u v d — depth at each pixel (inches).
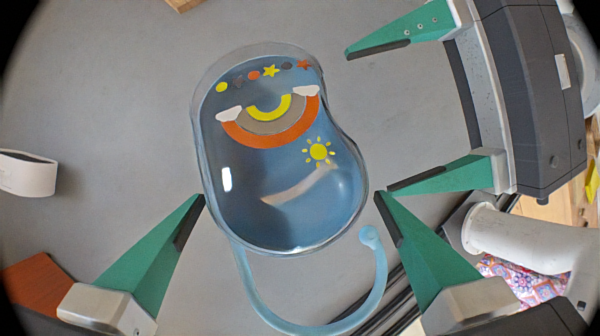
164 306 12.94
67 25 9.92
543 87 2.86
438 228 17.00
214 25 12.47
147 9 11.32
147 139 12.14
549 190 3.20
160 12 11.56
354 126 15.02
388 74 15.36
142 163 12.17
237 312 14.10
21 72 9.26
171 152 12.55
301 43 13.81
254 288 3.66
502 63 3.21
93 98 11.05
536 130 3.02
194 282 13.34
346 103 14.78
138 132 11.98
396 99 15.63
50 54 9.83
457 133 17.22
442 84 16.57
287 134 3.17
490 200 17.46
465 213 16.73
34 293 7.85
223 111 3.31
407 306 17.34
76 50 10.37
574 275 8.08
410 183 3.91
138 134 11.98
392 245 16.40
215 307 13.74
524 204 30.52
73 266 11.27
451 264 2.36
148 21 11.44
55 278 9.82
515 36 2.72
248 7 12.83
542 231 10.84
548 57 2.77
